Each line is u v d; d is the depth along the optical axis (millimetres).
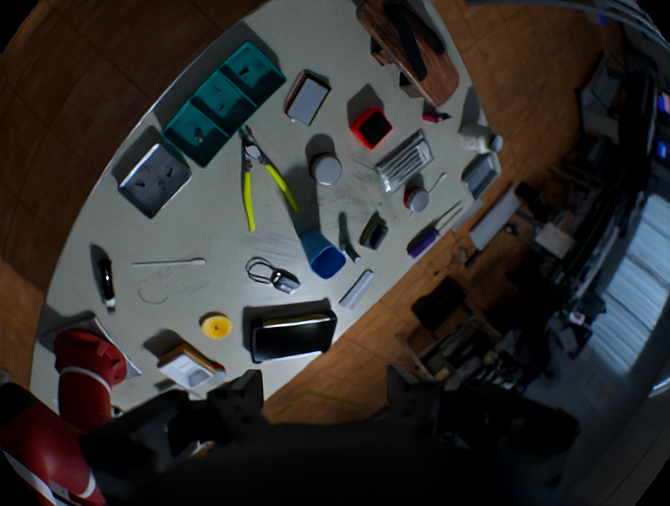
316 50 410
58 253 954
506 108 1673
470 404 93
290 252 598
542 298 2428
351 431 72
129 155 369
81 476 178
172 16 736
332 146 517
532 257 2713
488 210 2133
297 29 378
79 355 413
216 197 473
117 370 517
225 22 849
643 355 2250
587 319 2584
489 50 1374
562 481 2168
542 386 3281
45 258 919
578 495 1482
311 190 546
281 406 2317
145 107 893
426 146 593
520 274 2714
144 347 552
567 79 1803
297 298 671
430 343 2845
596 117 1885
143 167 386
